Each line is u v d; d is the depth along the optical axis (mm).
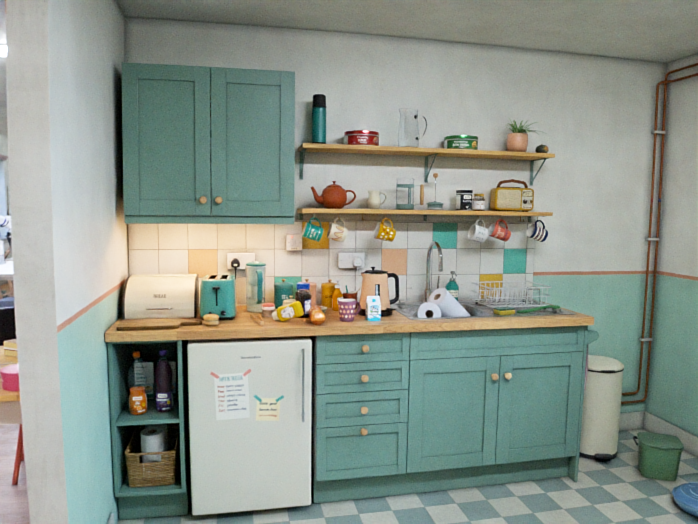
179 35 2844
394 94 3115
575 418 2907
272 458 2558
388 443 2703
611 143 3437
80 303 1964
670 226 3469
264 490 2565
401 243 3203
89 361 2079
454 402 2756
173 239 2934
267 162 2700
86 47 2042
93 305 2154
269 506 2578
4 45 5222
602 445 3207
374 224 3158
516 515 2623
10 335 4641
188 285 2722
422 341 2686
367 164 3123
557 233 3419
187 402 2712
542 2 2512
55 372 1700
